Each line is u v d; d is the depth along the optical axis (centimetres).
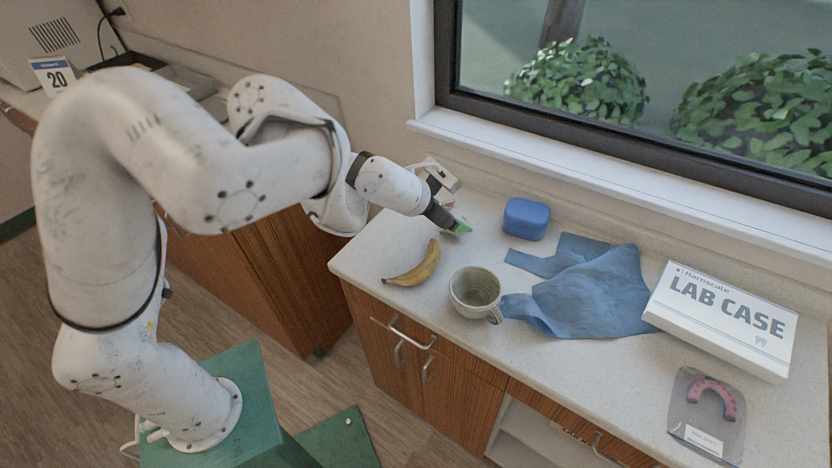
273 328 143.0
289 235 116.4
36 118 132.7
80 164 31.2
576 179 81.3
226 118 122.4
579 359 68.2
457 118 99.2
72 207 31.1
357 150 122.5
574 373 66.5
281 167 33.9
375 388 153.8
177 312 183.2
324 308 149.4
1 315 187.4
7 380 164.4
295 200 38.9
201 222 30.8
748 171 73.1
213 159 29.5
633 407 62.3
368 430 143.4
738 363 60.6
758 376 59.8
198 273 160.6
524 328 72.8
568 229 89.1
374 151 117.9
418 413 133.5
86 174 31.5
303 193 38.9
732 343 61.0
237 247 101.7
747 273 73.6
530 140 91.0
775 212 71.5
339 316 161.8
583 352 69.0
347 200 64.1
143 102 31.1
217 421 63.4
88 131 31.2
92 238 32.3
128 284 37.6
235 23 116.4
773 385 63.5
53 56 147.3
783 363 58.4
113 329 39.9
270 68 120.9
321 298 144.8
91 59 157.0
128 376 45.3
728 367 65.8
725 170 74.1
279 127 37.7
